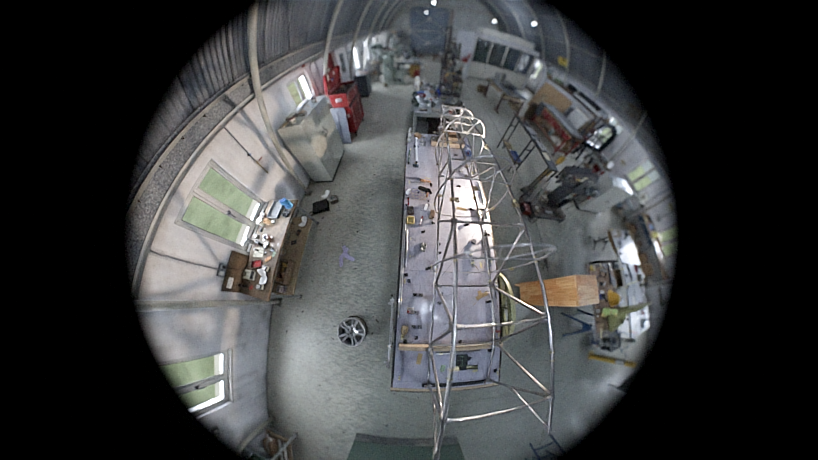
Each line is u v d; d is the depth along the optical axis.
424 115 2.938
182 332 0.701
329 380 1.800
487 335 1.348
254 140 1.641
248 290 1.586
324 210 2.873
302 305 2.250
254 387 1.402
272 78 1.229
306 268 2.492
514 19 3.758
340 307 2.251
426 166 2.209
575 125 3.252
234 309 1.463
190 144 0.619
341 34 2.125
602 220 2.774
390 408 1.643
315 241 2.684
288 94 2.002
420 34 7.409
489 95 5.254
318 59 2.399
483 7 4.626
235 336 1.384
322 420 1.499
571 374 1.545
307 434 1.346
